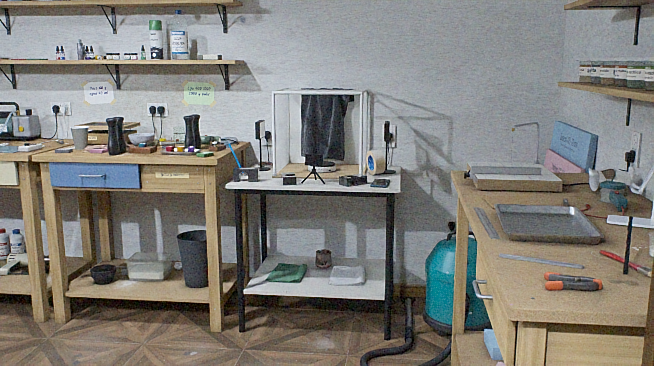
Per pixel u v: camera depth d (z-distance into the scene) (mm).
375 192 2718
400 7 3089
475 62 3099
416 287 3363
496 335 1308
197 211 3440
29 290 3040
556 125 3018
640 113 2040
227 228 3439
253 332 2932
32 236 2949
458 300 2481
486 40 3071
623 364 1131
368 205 3315
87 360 2659
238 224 2820
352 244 3370
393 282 3385
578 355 1138
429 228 3300
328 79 3205
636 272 1273
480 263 1589
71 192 3510
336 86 3207
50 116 3432
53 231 2931
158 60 3100
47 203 2905
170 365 2615
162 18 3246
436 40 3100
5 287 3080
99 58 3266
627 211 1785
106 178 2823
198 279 3052
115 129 2822
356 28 3136
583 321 1080
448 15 3069
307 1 3138
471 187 2121
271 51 3211
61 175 2847
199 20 3224
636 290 1174
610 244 1466
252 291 2879
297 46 3190
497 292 1308
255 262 3460
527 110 3115
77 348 2770
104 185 2831
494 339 2352
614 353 1129
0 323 3033
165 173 2803
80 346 2789
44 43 3351
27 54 3376
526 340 1131
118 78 3333
